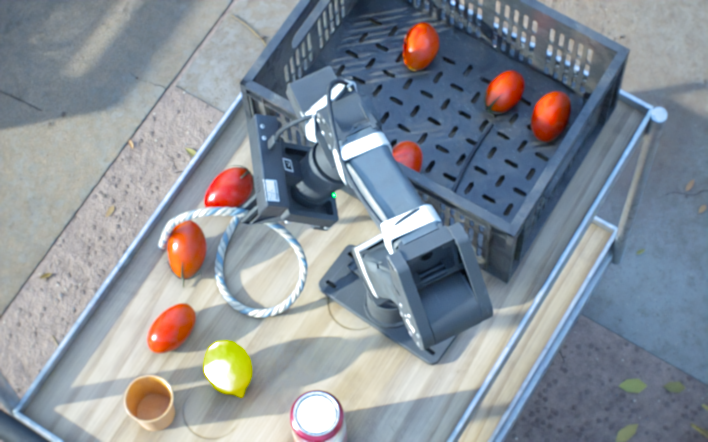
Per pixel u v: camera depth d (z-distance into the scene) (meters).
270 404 2.077
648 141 2.245
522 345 2.539
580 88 2.211
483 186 2.173
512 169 2.181
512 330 2.107
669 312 2.764
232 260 2.157
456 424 2.059
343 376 2.089
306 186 1.979
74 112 2.949
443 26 2.270
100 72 2.980
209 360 2.041
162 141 2.919
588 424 2.690
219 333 2.117
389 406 2.072
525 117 2.211
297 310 2.126
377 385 2.083
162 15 3.024
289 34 2.108
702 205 2.840
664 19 2.989
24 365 2.760
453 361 2.093
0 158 2.918
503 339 2.102
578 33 2.088
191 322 2.090
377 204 1.772
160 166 2.900
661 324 2.756
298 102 1.934
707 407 2.656
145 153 2.911
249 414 2.073
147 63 2.985
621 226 2.522
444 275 1.758
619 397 2.706
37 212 2.874
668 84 2.936
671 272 2.793
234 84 2.962
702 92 2.927
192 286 2.144
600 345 2.743
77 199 2.881
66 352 2.113
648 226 2.828
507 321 2.112
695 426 2.651
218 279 2.136
